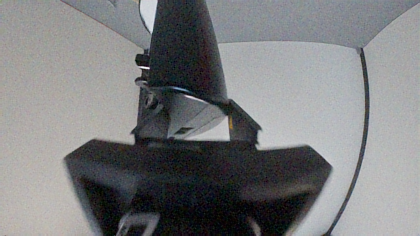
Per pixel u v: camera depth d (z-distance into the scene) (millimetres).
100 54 570
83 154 51
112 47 625
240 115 83
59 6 398
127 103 723
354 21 141
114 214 68
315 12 261
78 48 482
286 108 471
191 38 109
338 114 325
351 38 224
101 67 579
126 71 711
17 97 315
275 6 324
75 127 481
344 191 186
